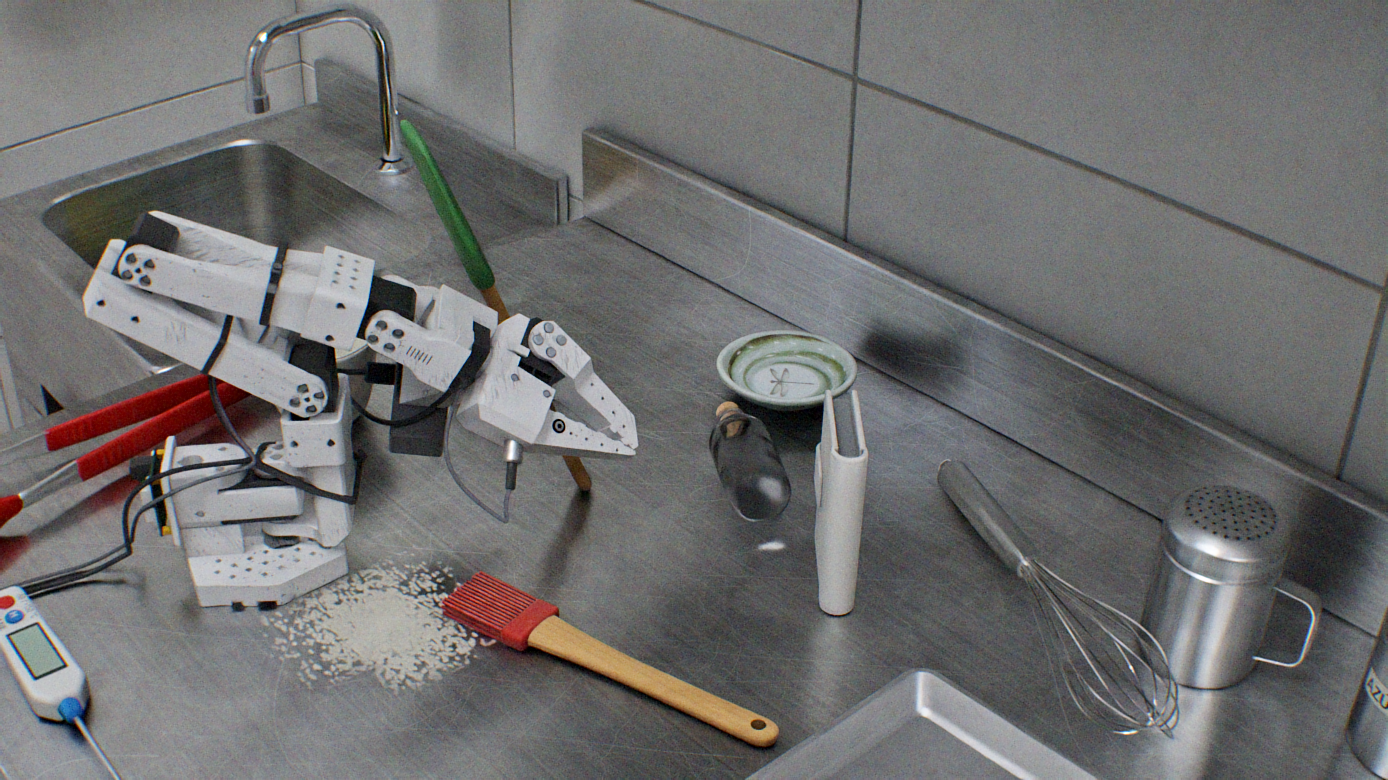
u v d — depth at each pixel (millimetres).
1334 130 804
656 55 1218
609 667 843
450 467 858
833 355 1110
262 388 841
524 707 828
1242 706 827
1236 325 900
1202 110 865
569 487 1000
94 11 1482
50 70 1476
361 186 1458
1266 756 793
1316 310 853
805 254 1141
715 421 1068
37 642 833
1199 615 815
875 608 901
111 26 1502
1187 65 862
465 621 882
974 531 964
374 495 990
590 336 1164
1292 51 807
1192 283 914
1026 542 907
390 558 935
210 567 899
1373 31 765
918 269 1086
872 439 1051
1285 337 876
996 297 1040
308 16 1352
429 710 824
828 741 786
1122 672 837
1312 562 891
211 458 891
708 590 914
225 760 787
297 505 896
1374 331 829
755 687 843
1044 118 955
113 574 916
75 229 1467
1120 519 975
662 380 1112
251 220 1593
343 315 821
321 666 852
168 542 944
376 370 933
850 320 1130
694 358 1139
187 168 1528
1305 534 889
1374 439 851
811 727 817
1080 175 950
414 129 841
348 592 907
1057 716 823
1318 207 829
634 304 1207
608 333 1168
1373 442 852
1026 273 1012
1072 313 994
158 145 1596
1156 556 840
